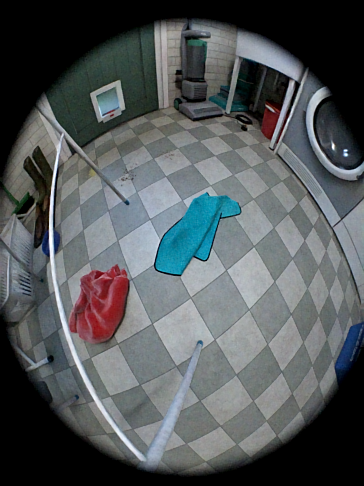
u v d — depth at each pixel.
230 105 0.890
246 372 0.389
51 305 0.428
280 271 0.518
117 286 0.439
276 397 0.332
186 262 0.513
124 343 0.418
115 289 0.432
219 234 0.564
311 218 0.625
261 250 0.547
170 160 0.704
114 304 0.408
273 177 0.704
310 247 0.560
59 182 0.685
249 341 0.430
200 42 0.425
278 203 0.637
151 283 0.496
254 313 0.464
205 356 0.415
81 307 0.390
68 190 0.650
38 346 0.341
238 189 0.648
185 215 0.571
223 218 0.589
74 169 0.717
